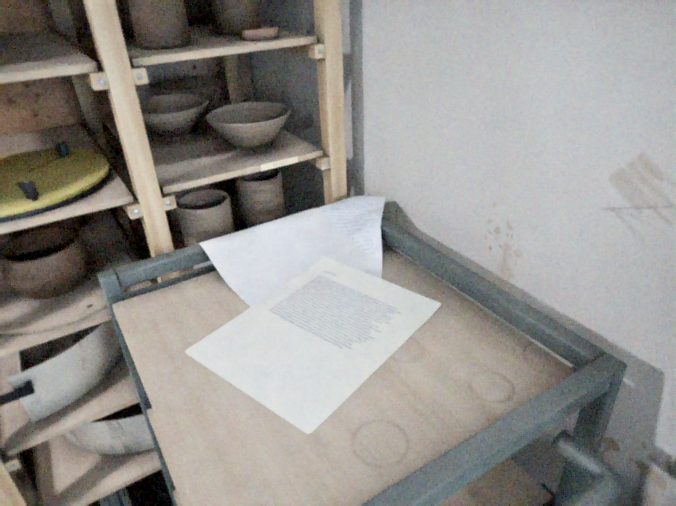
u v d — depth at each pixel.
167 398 0.579
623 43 0.529
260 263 0.803
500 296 0.656
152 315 0.717
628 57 0.529
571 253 0.662
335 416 0.547
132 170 0.775
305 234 0.853
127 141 0.754
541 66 0.618
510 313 0.638
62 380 0.926
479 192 0.771
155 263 0.763
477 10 0.674
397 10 0.806
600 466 0.482
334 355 0.629
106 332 0.987
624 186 0.574
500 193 0.736
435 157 0.833
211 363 0.626
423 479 0.433
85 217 1.168
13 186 0.816
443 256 0.747
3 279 0.965
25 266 0.851
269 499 0.466
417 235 0.942
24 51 0.821
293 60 1.150
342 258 0.823
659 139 0.527
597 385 0.521
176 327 0.691
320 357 0.627
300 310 0.711
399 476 0.482
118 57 0.702
